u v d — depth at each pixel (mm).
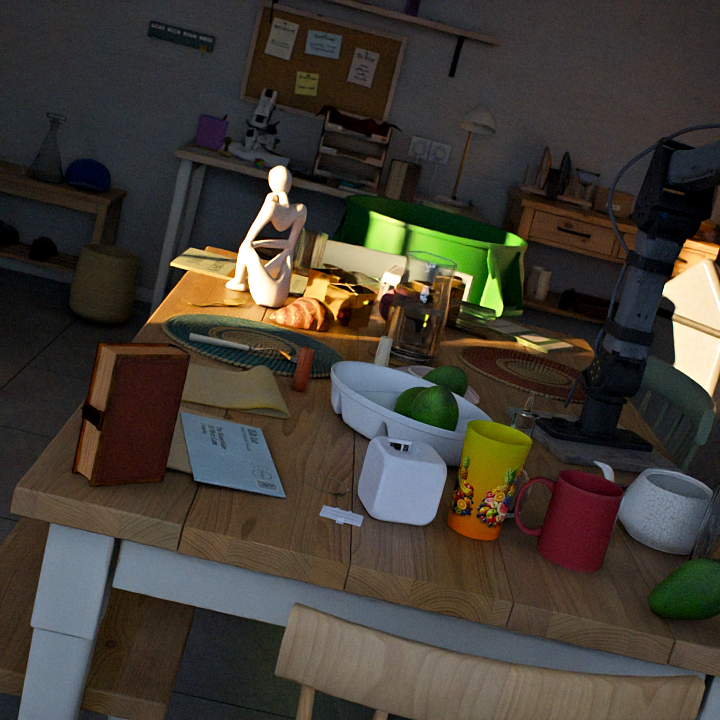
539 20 5066
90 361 4327
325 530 1387
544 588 1382
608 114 5157
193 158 4582
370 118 5113
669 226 1873
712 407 2264
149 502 1340
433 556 1392
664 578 1389
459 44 5082
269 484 1468
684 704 1121
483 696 1058
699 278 4429
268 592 1371
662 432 4532
